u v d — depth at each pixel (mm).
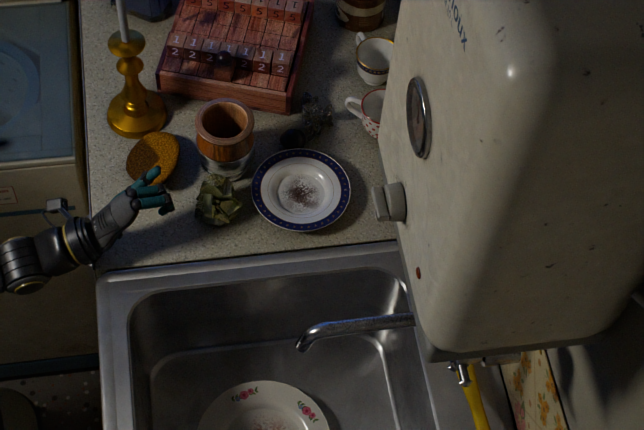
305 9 1618
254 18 1602
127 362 1344
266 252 1442
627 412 982
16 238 1377
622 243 801
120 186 1481
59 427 2181
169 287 1404
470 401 1311
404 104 907
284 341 1561
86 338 2109
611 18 648
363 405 1517
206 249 1436
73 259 1372
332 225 1469
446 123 775
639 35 642
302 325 1538
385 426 1502
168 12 1659
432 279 874
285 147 1519
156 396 1504
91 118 1541
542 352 1193
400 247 1026
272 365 1541
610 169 705
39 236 1376
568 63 632
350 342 1569
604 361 1024
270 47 1573
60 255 1356
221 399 1488
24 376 2235
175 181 1492
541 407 1217
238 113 1456
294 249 1447
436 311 892
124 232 1442
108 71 1589
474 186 735
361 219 1478
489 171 708
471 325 887
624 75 636
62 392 2222
